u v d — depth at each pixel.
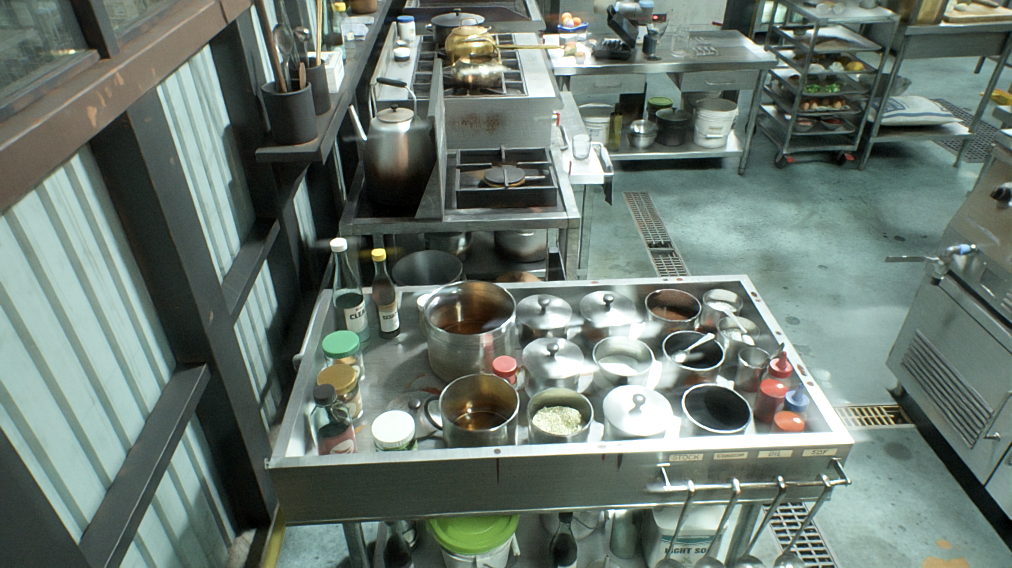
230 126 1.937
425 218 2.025
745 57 3.671
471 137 2.515
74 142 1.024
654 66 3.606
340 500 1.201
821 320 2.858
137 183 1.284
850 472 2.190
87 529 1.186
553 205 2.133
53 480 1.119
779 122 4.092
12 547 0.885
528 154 2.365
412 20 3.033
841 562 1.927
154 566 1.429
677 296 1.587
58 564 0.975
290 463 1.148
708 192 3.863
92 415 1.216
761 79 3.705
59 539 0.978
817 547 1.968
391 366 1.494
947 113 4.001
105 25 1.182
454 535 1.521
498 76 2.489
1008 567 1.919
